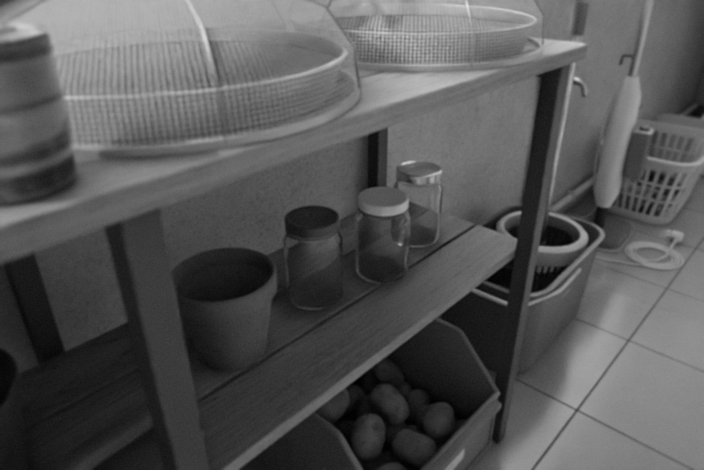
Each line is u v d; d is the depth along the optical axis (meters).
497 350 1.314
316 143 0.452
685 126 2.273
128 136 0.402
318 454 0.937
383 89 0.558
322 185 1.070
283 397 0.651
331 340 0.744
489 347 1.326
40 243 0.312
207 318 0.626
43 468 0.562
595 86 1.990
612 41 1.976
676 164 1.880
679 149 2.321
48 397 0.651
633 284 1.695
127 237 0.367
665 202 1.983
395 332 0.759
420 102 0.541
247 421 0.619
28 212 0.308
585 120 2.023
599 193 1.877
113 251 0.387
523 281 0.971
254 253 0.718
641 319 1.538
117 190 0.338
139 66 0.543
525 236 0.936
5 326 0.705
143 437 0.553
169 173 0.361
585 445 1.155
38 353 0.712
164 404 0.437
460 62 0.657
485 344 1.331
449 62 0.630
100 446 0.485
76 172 0.356
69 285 0.753
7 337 0.712
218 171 0.388
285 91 0.436
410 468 1.023
